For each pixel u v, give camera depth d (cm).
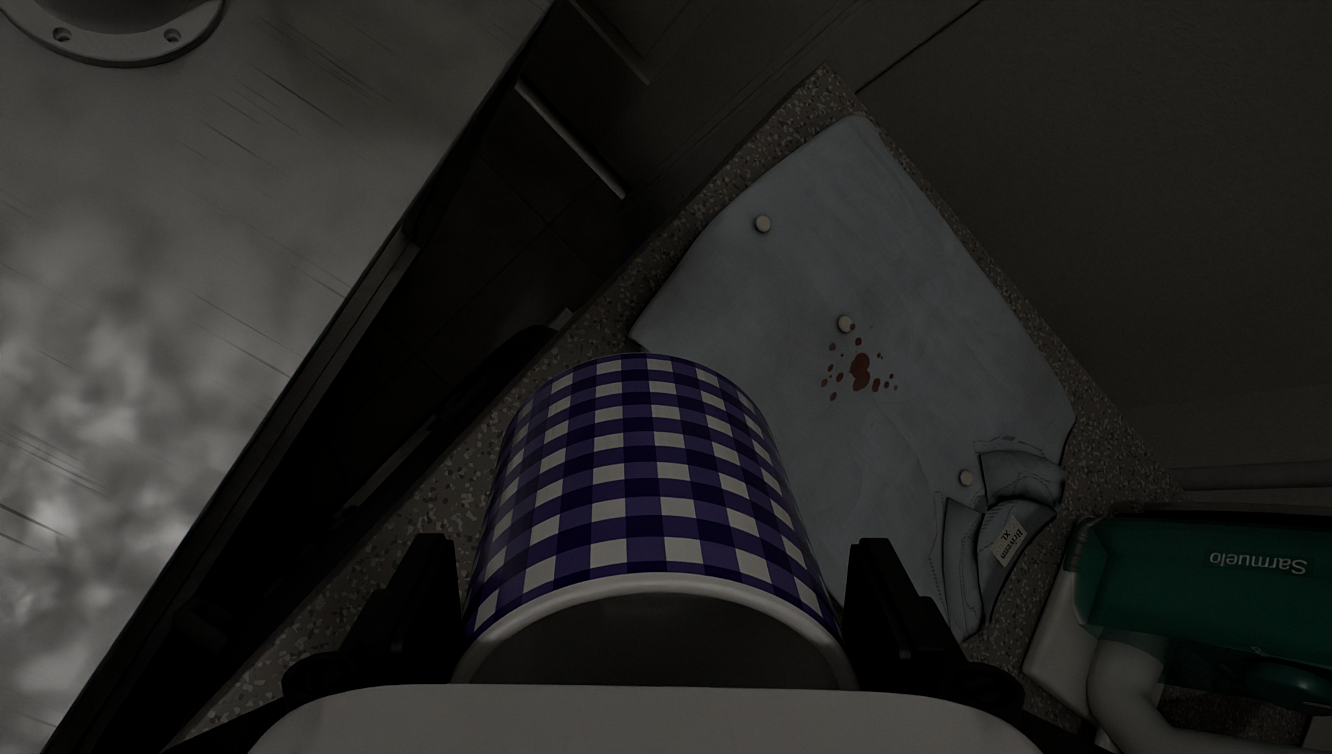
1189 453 90.3
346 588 35.6
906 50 83.8
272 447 104.8
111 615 42.6
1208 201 77.2
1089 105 77.5
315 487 120.1
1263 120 69.0
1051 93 79.0
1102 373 101.8
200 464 45.2
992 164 89.3
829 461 44.8
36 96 44.3
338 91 50.9
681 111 123.2
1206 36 67.0
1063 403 53.6
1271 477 70.4
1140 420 100.3
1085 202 85.5
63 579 41.9
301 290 48.5
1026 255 95.6
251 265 47.6
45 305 43.2
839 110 50.3
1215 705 57.1
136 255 45.2
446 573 16.4
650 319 41.0
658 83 121.7
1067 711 51.4
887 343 48.1
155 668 109.0
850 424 45.6
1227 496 82.2
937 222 49.8
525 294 137.1
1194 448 90.3
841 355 45.5
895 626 13.8
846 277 47.1
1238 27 65.1
